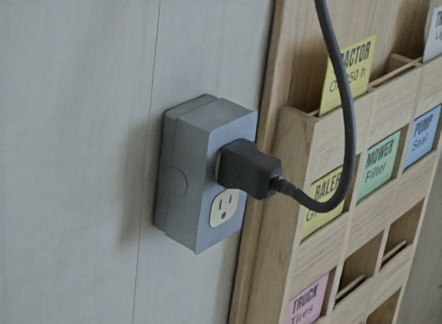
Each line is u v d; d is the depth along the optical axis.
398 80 0.879
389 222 1.008
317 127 0.776
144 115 0.664
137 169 0.682
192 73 0.691
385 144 0.929
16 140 0.567
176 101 0.688
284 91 0.787
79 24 0.573
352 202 0.900
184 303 0.815
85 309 0.696
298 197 0.652
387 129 0.902
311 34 0.787
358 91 0.830
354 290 1.010
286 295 0.859
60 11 0.554
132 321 0.757
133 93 0.644
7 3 0.517
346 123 0.608
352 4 0.827
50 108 0.581
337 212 0.895
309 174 0.798
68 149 0.610
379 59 0.918
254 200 0.822
